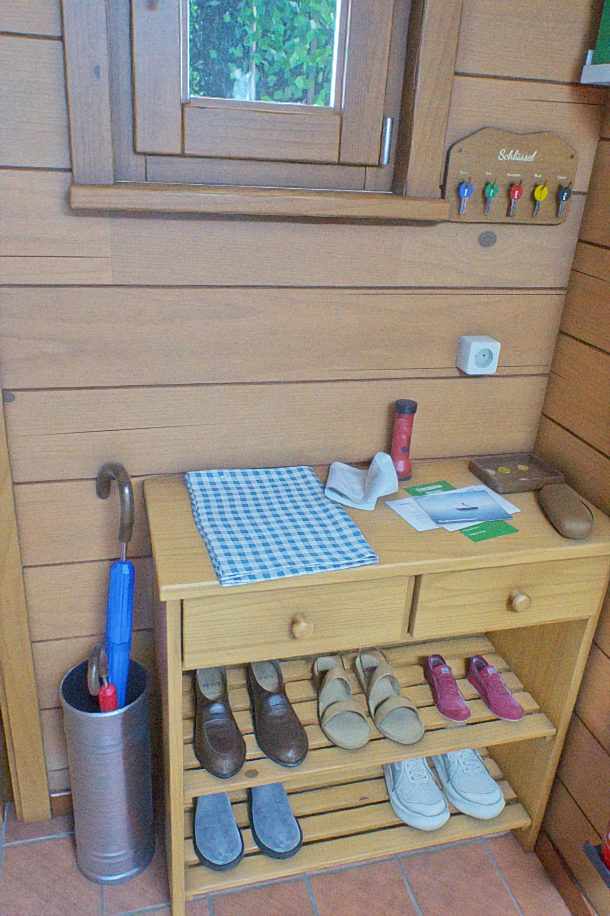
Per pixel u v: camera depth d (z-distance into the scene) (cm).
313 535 119.1
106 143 109.4
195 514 123.9
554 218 133.1
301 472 139.0
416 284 133.2
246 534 118.1
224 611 111.2
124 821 143.1
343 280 129.4
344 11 115.4
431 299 135.2
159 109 113.2
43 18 102.3
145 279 120.6
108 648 133.6
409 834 153.1
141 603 146.7
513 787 165.0
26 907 144.7
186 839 160.3
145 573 144.0
